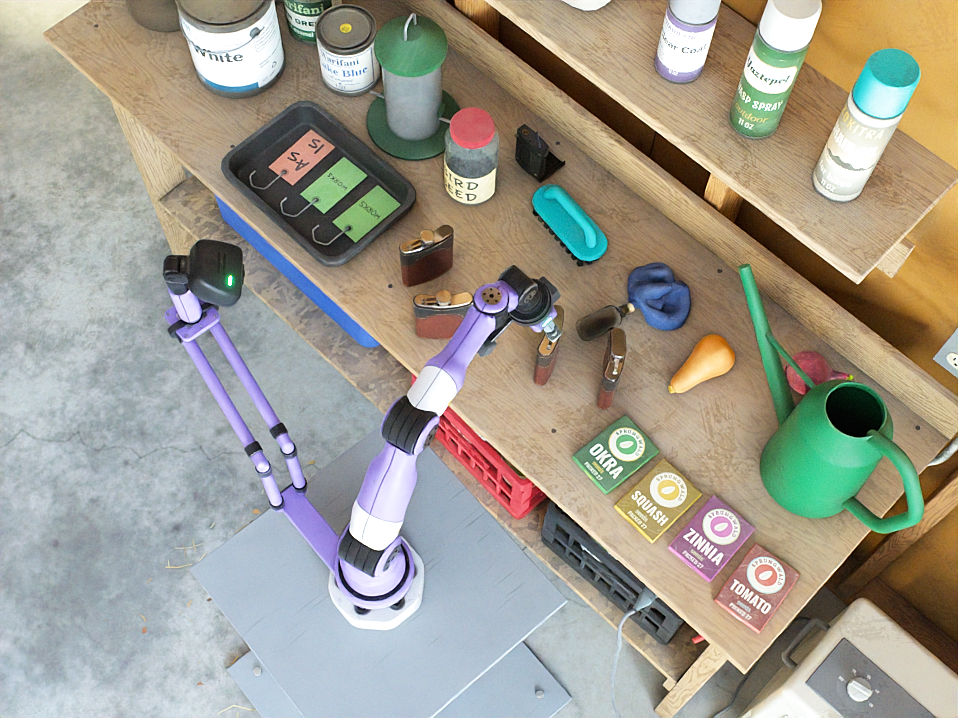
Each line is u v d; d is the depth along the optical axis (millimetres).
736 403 1967
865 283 2020
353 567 1715
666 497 1882
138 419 2869
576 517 1879
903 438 1945
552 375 1982
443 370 1556
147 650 2635
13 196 3131
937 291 1900
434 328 1969
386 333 2010
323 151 2158
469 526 1930
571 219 2064
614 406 1960
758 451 1931
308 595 1877
